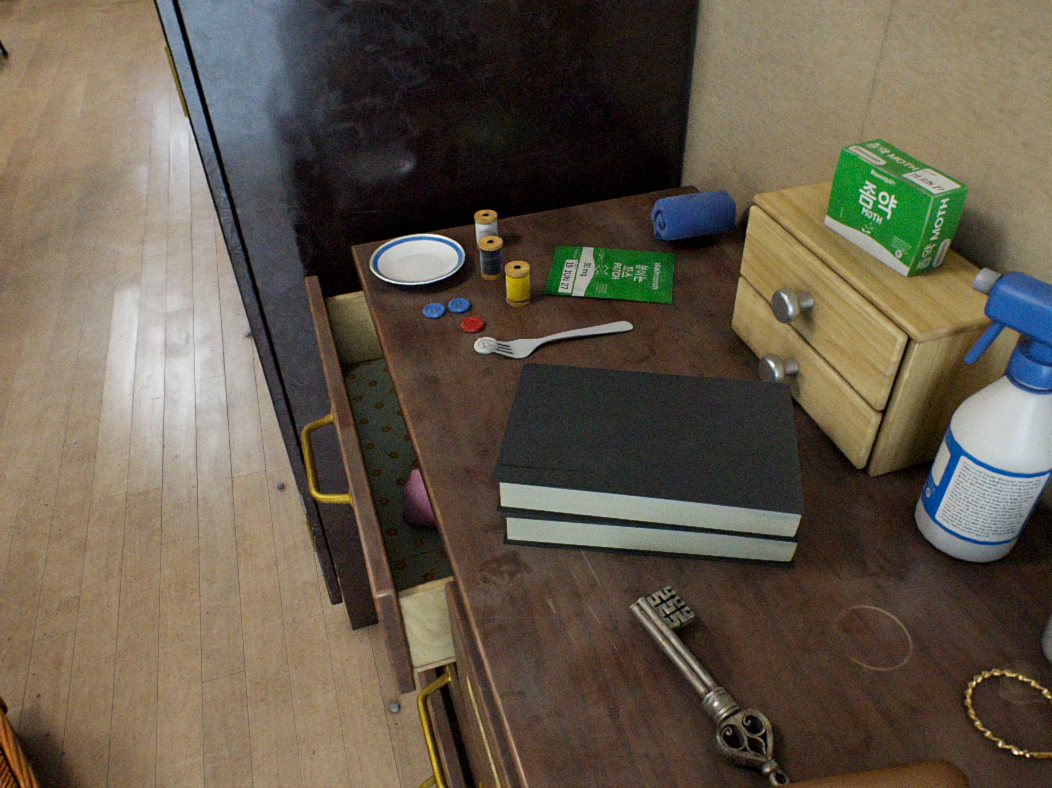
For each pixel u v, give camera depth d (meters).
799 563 0.628
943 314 0.614
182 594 1.622
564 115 1.049
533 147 1.063
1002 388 0.559
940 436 0.688
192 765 1.359
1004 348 0.641
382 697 1.443
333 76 0.933
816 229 0.714
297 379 1.167
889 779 0.425
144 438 1.971
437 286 0.937
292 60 0.910
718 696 0.527
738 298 0.821
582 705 0.544
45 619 1.585
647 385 0.684
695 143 1.106
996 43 0.622
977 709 0.535
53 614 1.594
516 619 0.596
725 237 1.004
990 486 0.574
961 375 0.645
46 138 3.373
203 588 1.631
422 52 0.948
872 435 0.667
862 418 0.669
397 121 0.987
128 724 1.417
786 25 0.862
